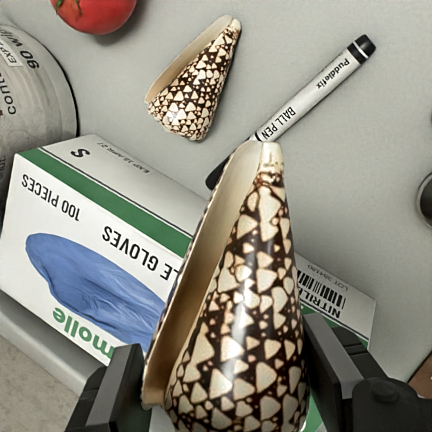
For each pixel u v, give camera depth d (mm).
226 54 259
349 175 268
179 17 278
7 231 295
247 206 108
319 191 279
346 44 245
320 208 283
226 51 258
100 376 117
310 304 255
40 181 267
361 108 253
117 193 275
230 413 101
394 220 266
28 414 285
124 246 257
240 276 105
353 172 266
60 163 279
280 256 107
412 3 226
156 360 124
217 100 269
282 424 104
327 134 265
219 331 105
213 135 296
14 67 284
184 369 109
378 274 282
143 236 249
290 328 107
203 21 273
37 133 297
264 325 104
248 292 104
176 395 109
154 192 294
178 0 275
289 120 260
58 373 306
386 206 265
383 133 252
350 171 267
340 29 243
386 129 251
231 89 280
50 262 274
